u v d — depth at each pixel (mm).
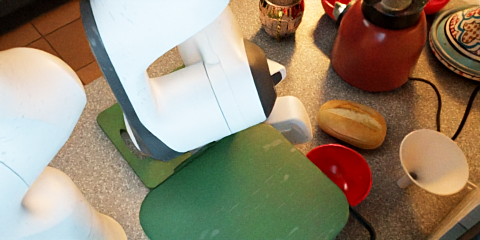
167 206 545
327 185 559
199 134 503
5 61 390
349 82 880
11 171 407
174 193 554
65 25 2256
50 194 516
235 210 541
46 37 2211
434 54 942
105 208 757
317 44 960
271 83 510
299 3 895
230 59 500
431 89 891
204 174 568
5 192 407
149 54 358
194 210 542
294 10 896
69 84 454
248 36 975
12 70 387
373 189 773
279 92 890
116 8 314
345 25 829
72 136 836
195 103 489
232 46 510
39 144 425
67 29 2241
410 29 778
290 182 561
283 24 914
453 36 891
